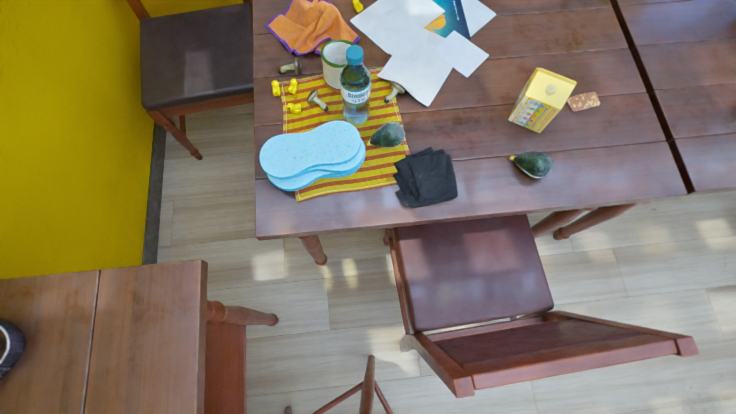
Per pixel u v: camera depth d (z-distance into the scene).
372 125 0.902
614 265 1.561
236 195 1.649
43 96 1.044
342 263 1.556
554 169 0.869
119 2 1.466
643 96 0.935
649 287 1.534
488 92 0.935
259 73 0.949
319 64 0.959
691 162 0.878
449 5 1.023
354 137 0.820
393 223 0.826
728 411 1.389
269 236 0.816
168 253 1.564
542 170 0.817
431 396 1.399
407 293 1.075
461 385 0.613
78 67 1.198
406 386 1.410
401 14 1.008
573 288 1.530
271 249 1.573
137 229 1.443
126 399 0.585
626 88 0.942
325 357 1.440
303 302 1.505
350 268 1.550
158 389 0.590
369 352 1.447
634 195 0.850
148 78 1.297
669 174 0.867
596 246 1.587
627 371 1.431
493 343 0.800
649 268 1.559
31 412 0.578
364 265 1.554
